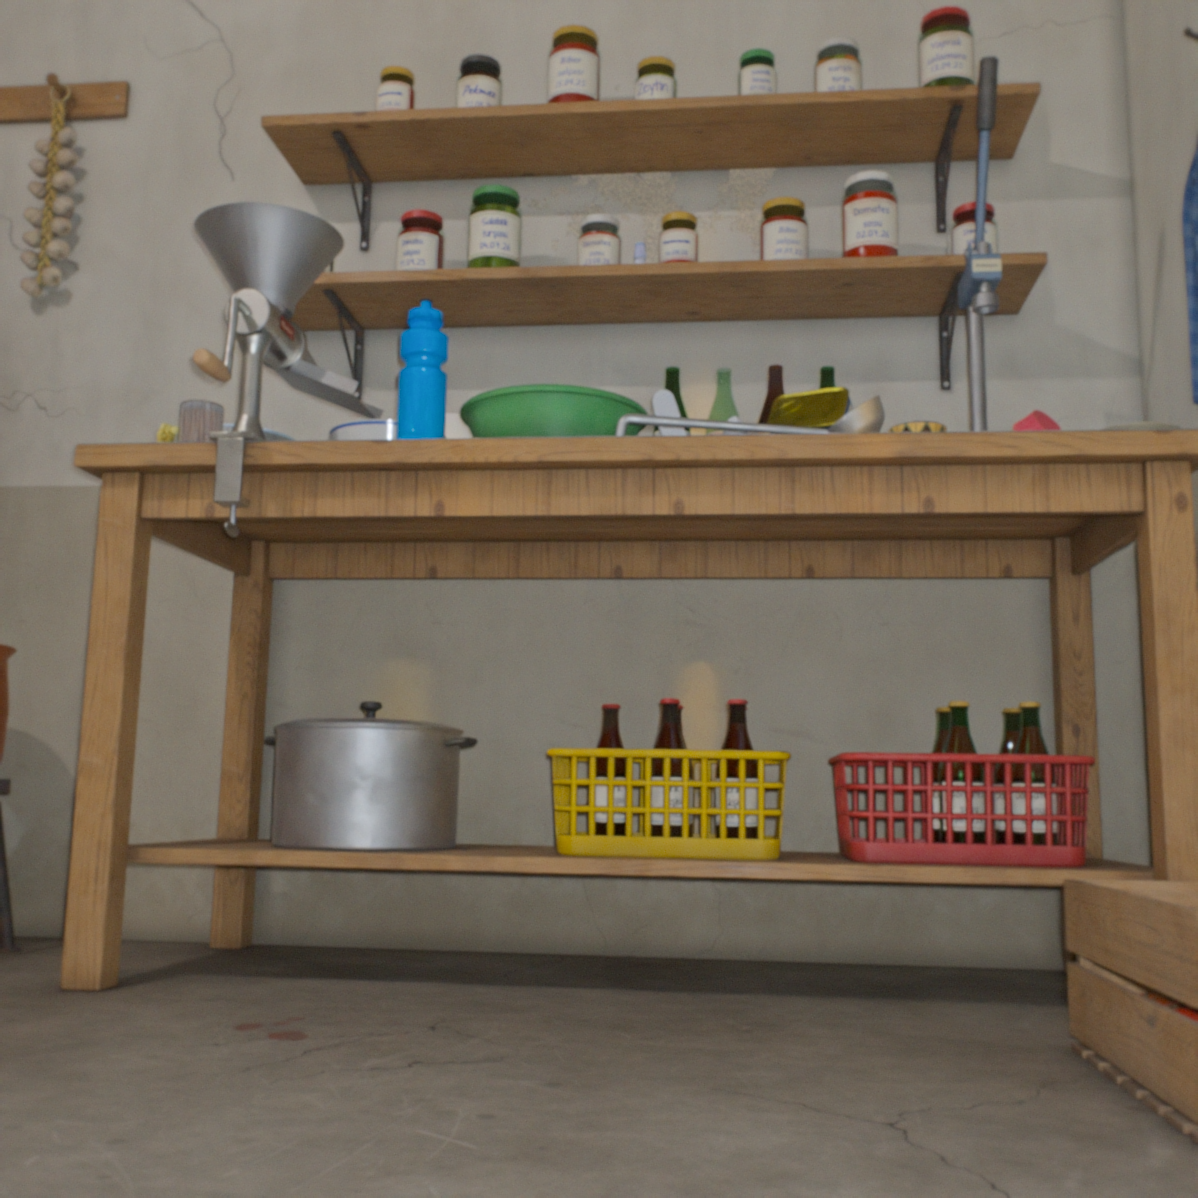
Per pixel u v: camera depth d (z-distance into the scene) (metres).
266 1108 1.162
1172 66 2.217
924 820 2.090
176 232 2.669
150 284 2.656
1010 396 2.418
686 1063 1.395
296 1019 1.620
